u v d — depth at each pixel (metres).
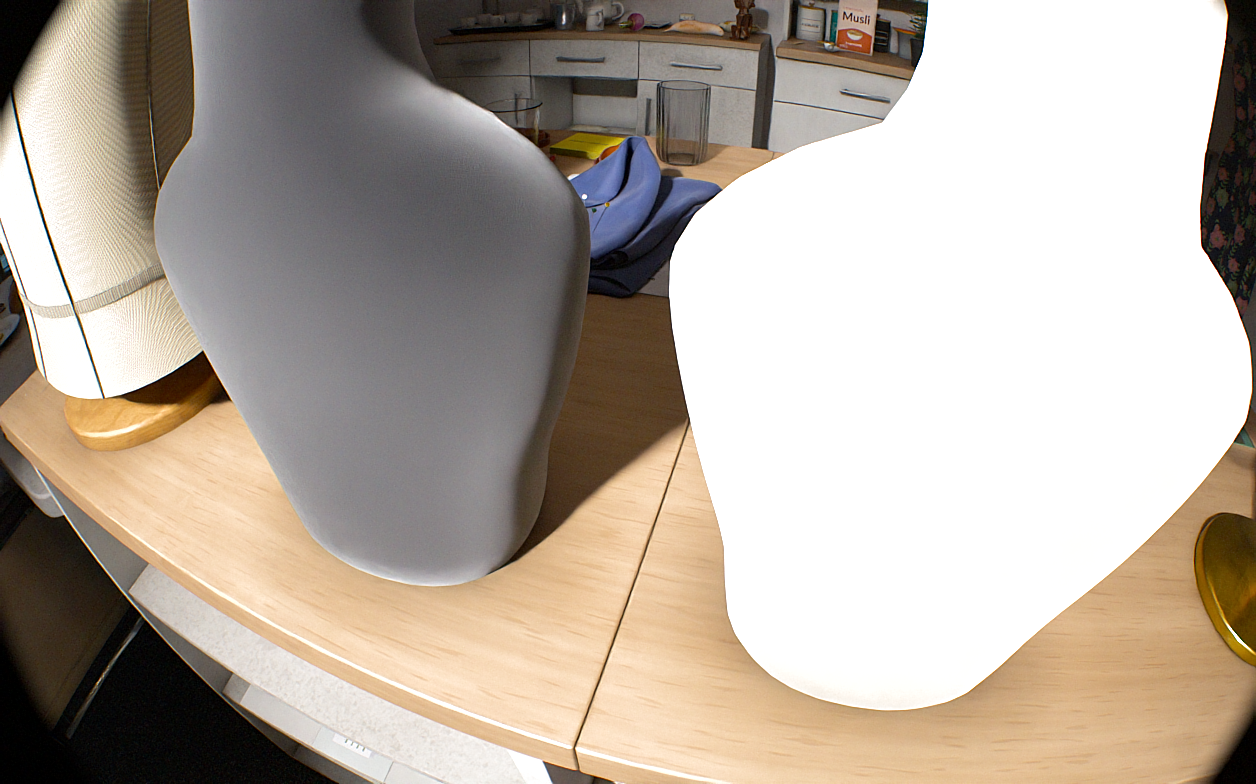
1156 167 0.090
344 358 0.193
